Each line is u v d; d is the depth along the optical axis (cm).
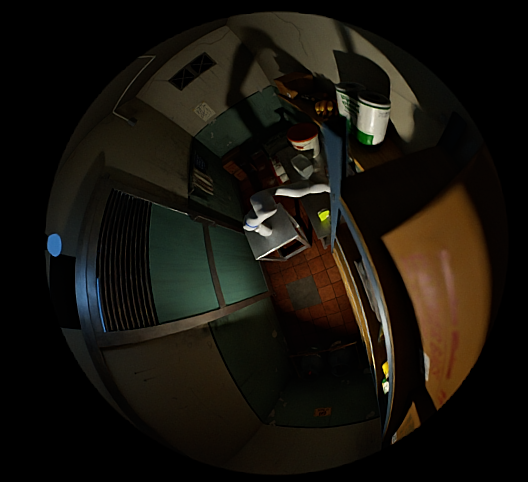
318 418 48.7
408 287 13.5
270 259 145.8
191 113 115.5
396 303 16.5
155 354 39.7
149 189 75.3
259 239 123.4
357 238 23.1
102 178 33.0
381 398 27.0
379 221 19.8
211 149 193.3
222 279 118.1
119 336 25.3
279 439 29.5
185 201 112.4
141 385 18.7
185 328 64.3
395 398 9.1
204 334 77.6
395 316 16.1
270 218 122.2
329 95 48.6
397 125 25.8
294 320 180.2
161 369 36.6
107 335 18.9
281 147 191.4
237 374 78.2
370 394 52.8
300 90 51.0
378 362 37.4
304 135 87.9
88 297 17.1
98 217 31.3
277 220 119.3
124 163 50.8
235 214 196.5
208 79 75.7
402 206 18.1
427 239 7.4
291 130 93.5
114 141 35.3
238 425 38.6
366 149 38.8
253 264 180.3
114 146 37.1
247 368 90.3
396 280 17.3
